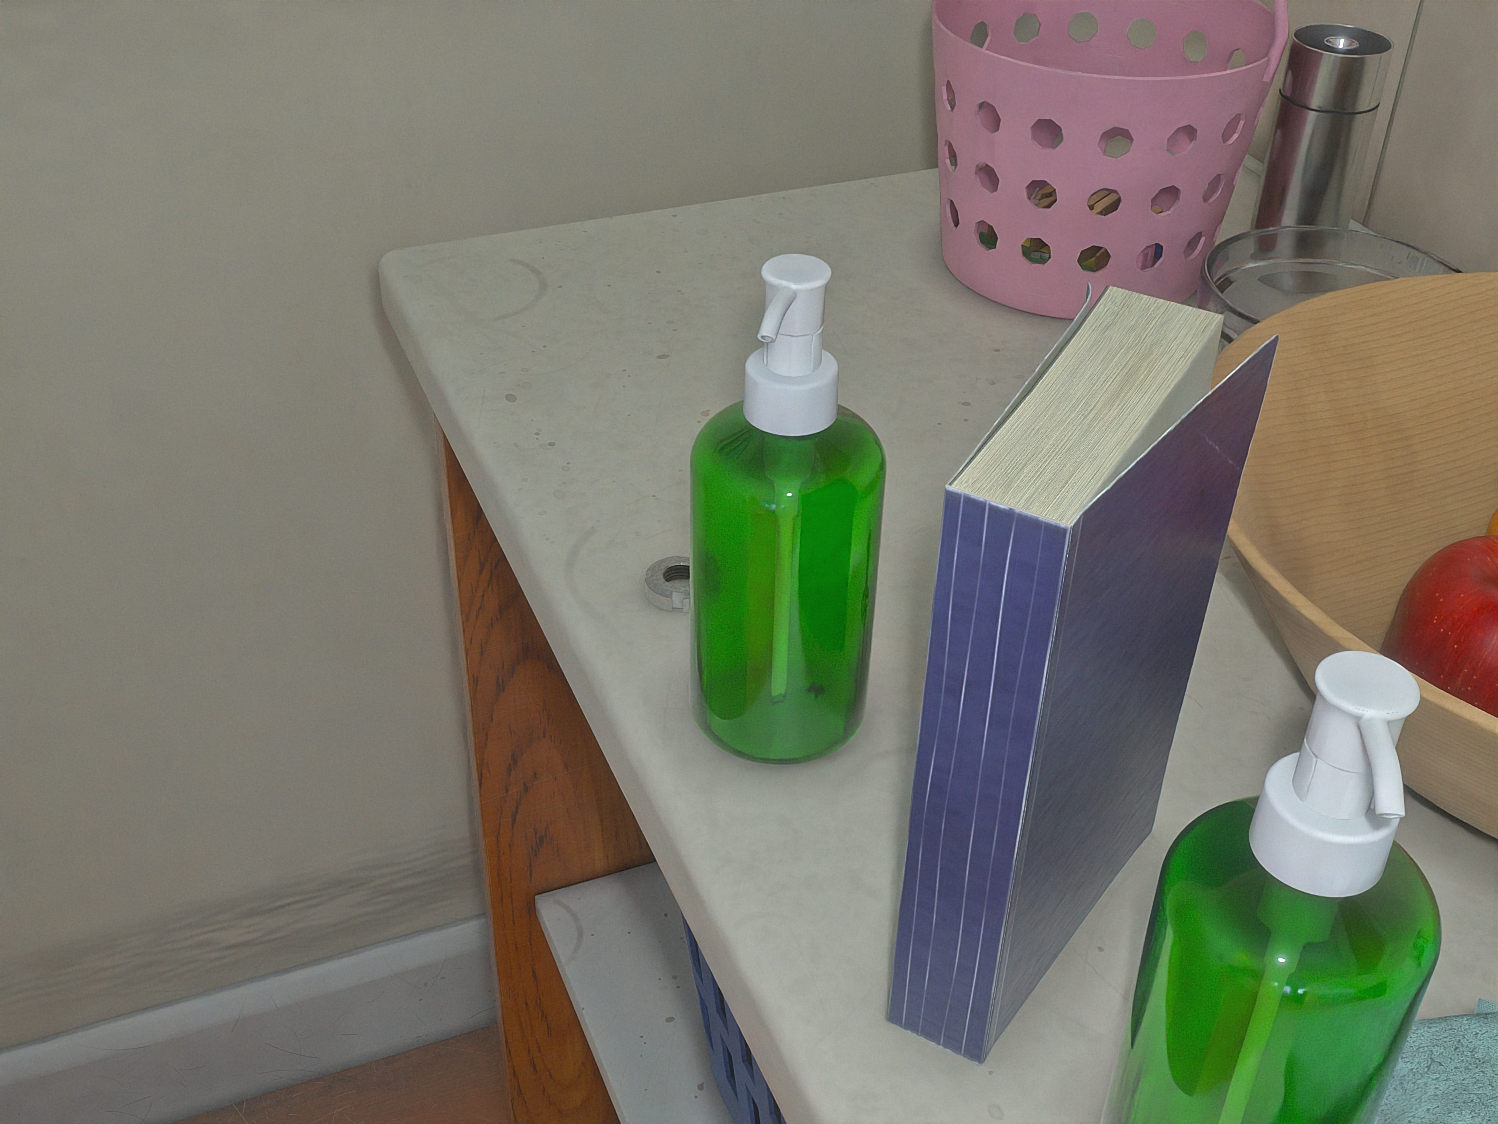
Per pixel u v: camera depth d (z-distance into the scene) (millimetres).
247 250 1078
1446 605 510
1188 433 392
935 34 772
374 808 1387
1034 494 356
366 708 1325
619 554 639
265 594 1229
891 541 649
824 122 1188
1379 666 332
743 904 497
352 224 1095
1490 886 509
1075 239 769
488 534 943
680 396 735
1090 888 486
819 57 1158
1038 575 357
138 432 1119
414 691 1334
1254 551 482
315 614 1256
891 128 1212
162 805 1301
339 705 1313
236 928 1403
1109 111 723
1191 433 394
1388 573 608
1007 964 437
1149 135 731
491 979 1538
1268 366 422
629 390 738
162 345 1092
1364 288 621
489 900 1112
